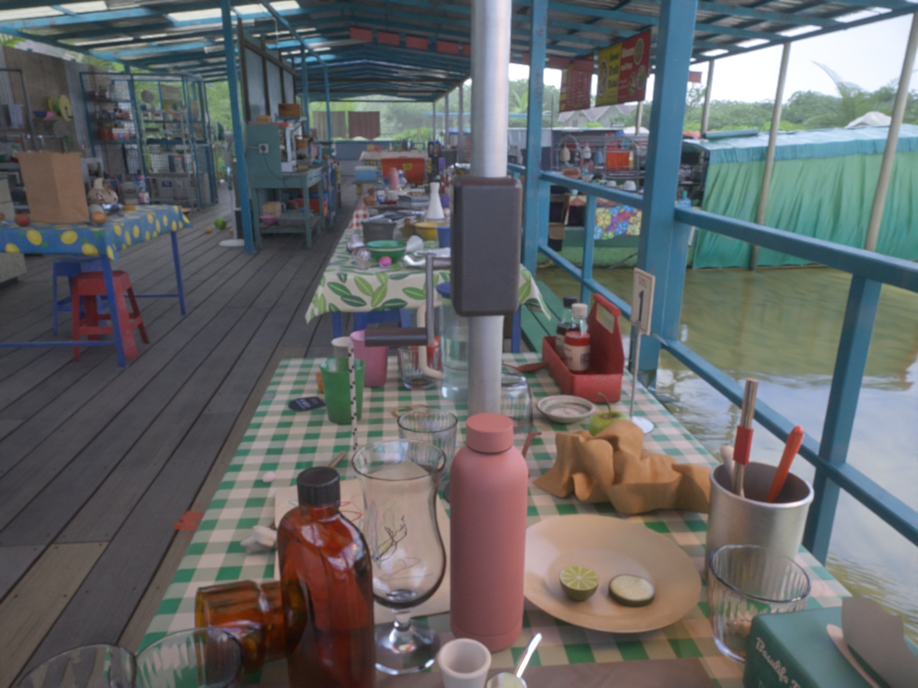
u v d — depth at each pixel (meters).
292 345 4.048
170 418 3.012
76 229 3.379
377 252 2.464
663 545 0.760
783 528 0.667
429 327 0.819
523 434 1.085
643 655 0.627
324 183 8.286
